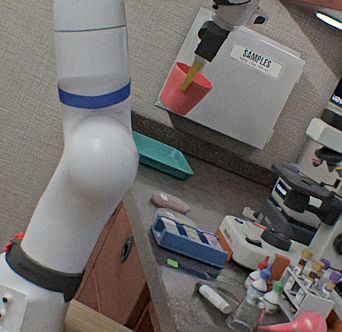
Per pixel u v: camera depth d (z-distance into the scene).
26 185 2.317
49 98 2.249
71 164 1.047
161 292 1.184
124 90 1.135
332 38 2.337
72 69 1.071
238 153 2.400
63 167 1.083
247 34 2.176
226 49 2.179
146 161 1.937
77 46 1.058
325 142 1.468
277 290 1.273
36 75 2.222
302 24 2.308
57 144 2.295
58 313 1.181
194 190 1.923
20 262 1.152
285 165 1.885
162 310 1.146
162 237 1.365
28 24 2.172
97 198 1.063
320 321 1.183
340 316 1.333
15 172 2.299
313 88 2.376
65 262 1.146
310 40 2.328
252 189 2.280
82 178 1.042
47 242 1.136
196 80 1.825
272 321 1.255
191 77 1.699
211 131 2.364
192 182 2.000
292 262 1.475
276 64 2.217
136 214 1.523
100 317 1.392
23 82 2.221
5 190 2.310
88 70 1.066
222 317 1.173
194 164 2.244
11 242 1.195
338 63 2.365
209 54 1.626
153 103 2.307
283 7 2.282
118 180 1.046
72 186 1.068
